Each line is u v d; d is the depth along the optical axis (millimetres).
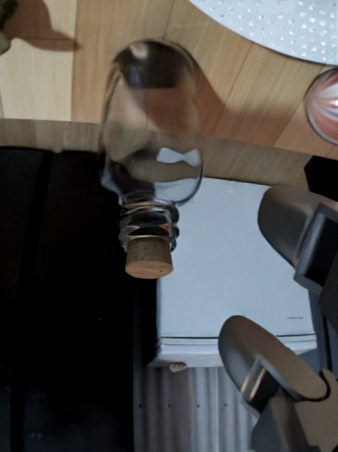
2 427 955
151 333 1595
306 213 106
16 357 1118
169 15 137
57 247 1296
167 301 1435
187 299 1457
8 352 1080
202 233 1614
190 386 1799
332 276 88
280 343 132
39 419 1004
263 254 1636
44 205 1360
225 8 95
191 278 1503
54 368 1098
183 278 1496
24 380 1089
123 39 147
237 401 1824
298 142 214
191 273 1514
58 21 134
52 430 997
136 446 1591
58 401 1049
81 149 1568
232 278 1546
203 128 203
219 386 1830
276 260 1638
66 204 1384
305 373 116
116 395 1106
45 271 1244
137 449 1587
